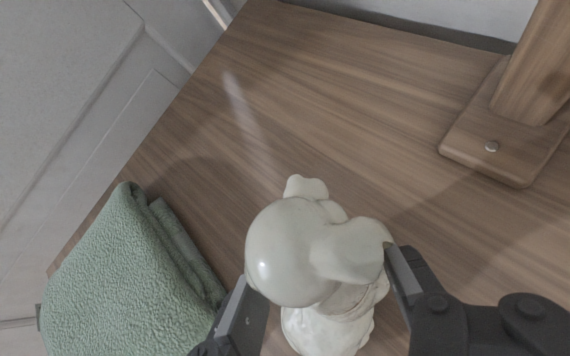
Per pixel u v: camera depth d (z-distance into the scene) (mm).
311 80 275
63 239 540
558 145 165
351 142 235
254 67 316
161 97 553
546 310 59
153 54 509
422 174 203
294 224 84
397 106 228
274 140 270
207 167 296
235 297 107
